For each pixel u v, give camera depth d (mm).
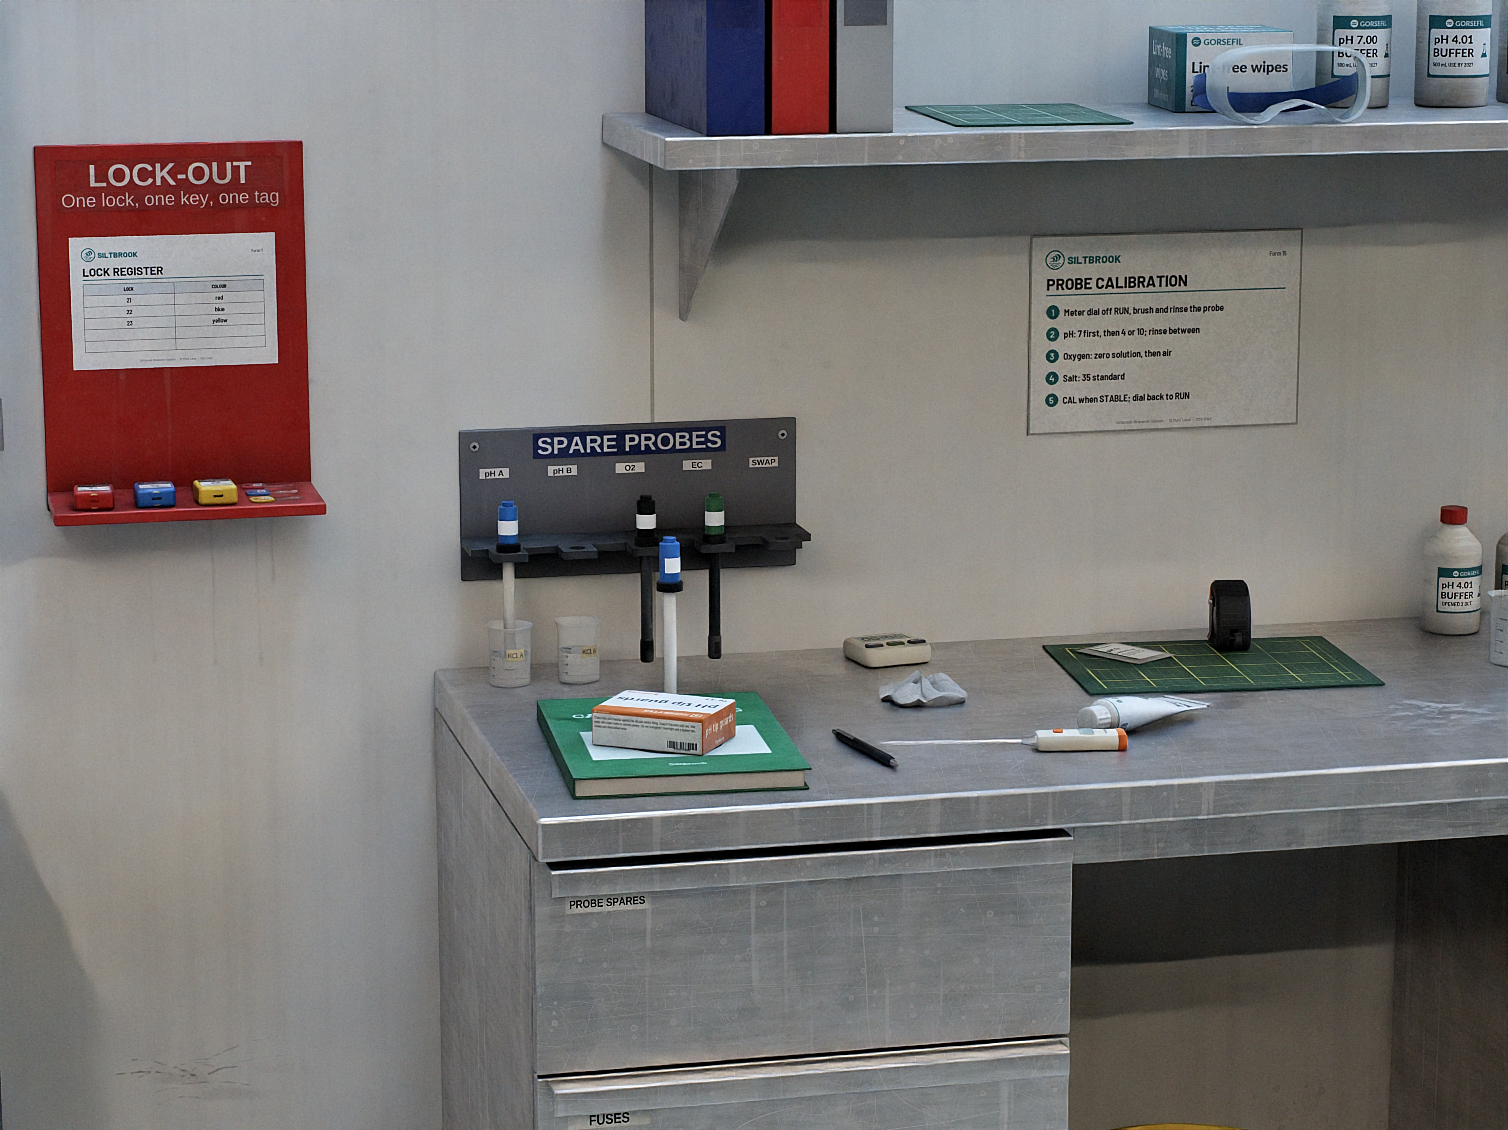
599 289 3788
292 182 3690
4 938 3775
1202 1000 4097
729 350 3832
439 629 3818
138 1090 3838
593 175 3765
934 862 3345
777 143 3494
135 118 3649
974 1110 3434
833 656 3875
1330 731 3558
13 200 3637
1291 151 3613
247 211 3685
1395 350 4002
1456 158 3976
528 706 3661
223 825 3805
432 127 3718
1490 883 3878
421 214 3732
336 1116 3892
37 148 3627
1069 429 3931
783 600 3897
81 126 3639
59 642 3730
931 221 3855
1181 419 3958
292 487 3716
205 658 3768
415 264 3740
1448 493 4048
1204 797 3394
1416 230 3981
